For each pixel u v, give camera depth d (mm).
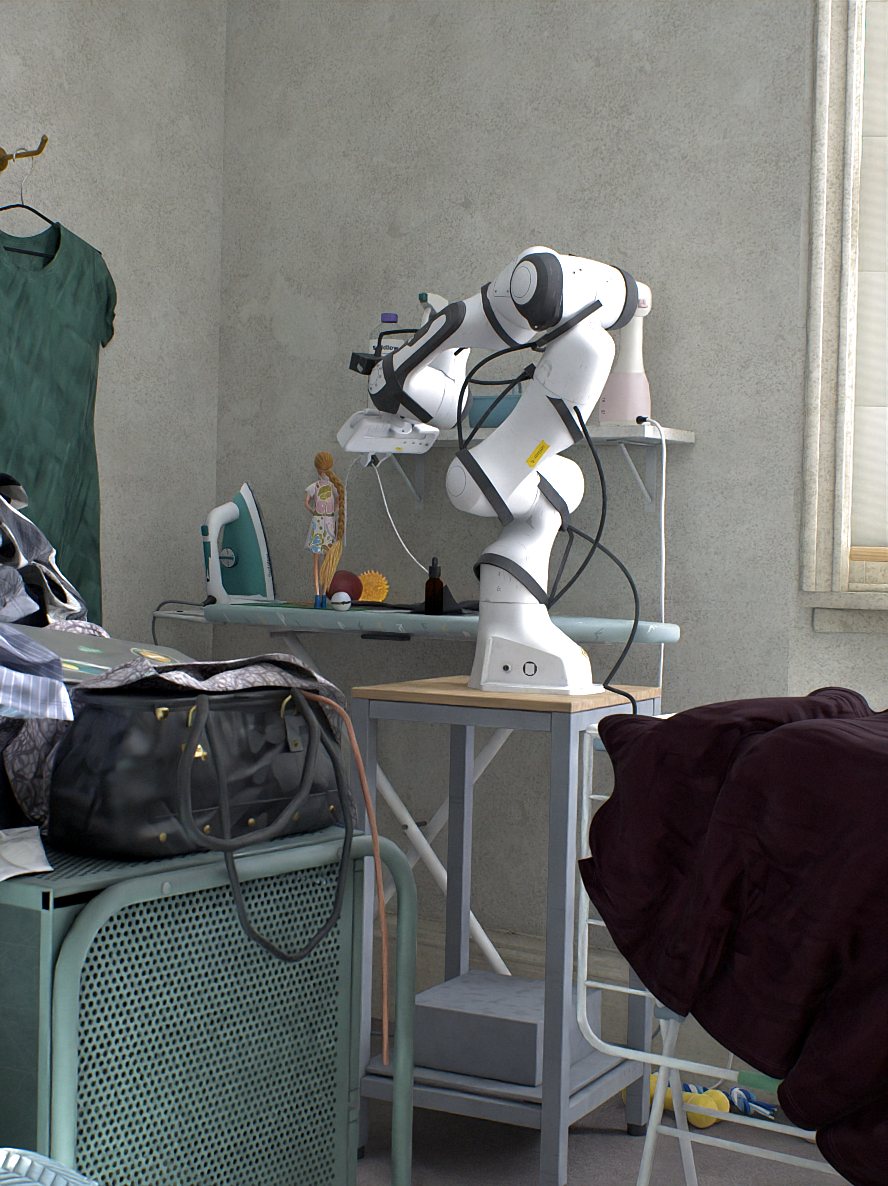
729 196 3292
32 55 3563
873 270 3231
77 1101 1503
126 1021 1547
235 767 1686
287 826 1743
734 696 3290
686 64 3342
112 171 3749
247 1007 1673
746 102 3271
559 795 2705
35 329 3491
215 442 4030
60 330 3540
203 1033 1626
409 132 3716
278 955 1656
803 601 3217
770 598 3248
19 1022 1498
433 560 3289
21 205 3454
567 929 2709
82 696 1644
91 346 3597
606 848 1989
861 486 3237
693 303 3336
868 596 3145
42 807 1705
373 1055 3474
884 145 3225
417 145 3704
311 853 1710
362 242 3789
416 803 3713
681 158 3349
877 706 3221
